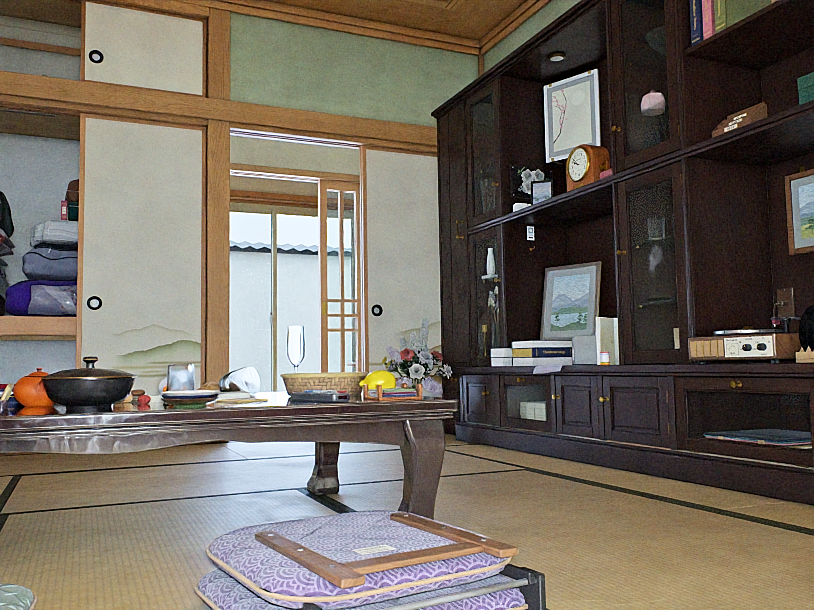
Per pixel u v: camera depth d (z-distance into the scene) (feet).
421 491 5.895
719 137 8.740
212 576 4.209
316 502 7.642
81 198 13.515
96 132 13.718
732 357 8.344
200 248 14.302
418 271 16.151
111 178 13.756
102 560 5.467
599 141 12.917
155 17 14.328
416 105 16.338
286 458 11.413
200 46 14.632
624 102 10.400
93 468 10.662
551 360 11.998
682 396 8.737
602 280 12.849
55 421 4.750
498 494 7.934
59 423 4.758
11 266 15.619
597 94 12.991
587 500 7.511
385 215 15.943
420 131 16.211
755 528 6.160
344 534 4.226
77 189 14.315
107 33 13.945
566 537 5.928
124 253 13.737
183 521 6.810
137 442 5.079
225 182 14.447
